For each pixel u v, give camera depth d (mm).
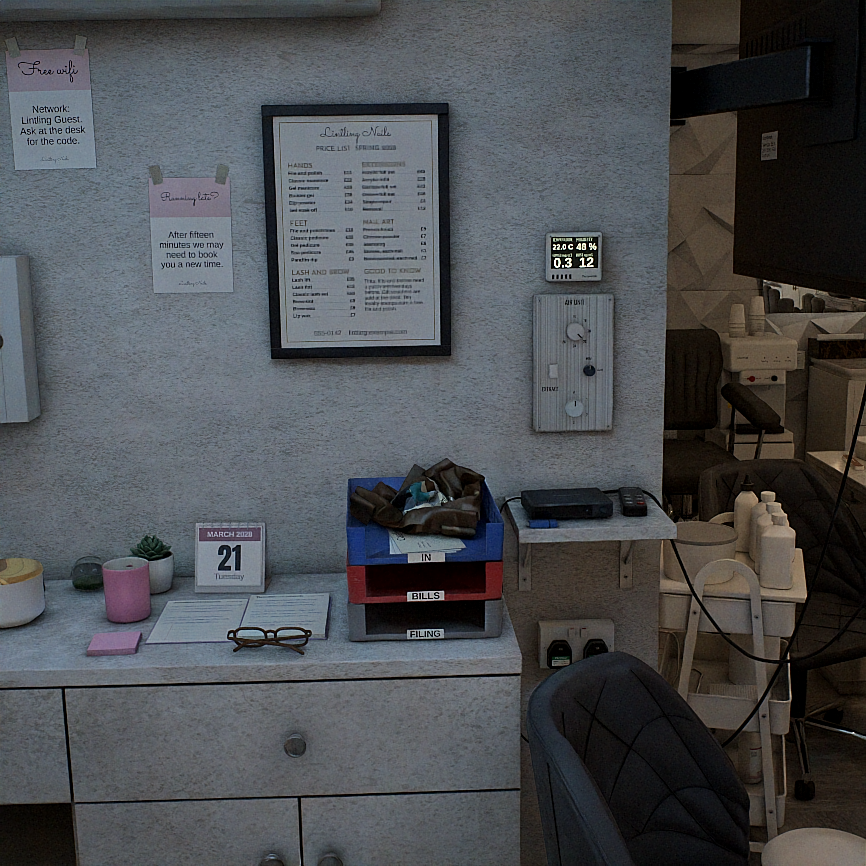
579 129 2132
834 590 3456
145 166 2110
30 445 2197
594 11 2093
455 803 1865
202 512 2236
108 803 1841
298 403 2204
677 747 1927
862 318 5473
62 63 2069
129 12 1988
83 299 2150
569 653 2261
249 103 2097
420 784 1856
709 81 2092
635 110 2129
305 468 2229
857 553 3408
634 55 2111
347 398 2207
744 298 5434
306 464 2227
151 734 1820
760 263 2236
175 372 2183
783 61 1882
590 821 1533
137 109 2091
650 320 2204
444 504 2032
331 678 1814
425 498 2079
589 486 2260
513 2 2084
